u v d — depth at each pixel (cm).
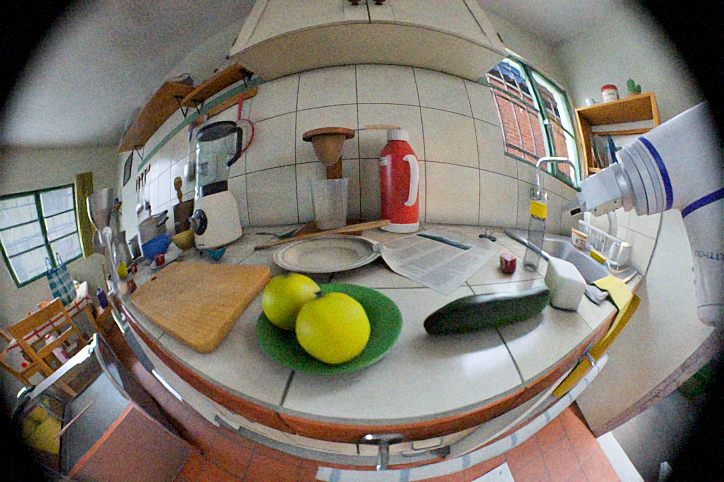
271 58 30.8
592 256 26.6
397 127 44.8
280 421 10.4
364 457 47.4
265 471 31.7
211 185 42.3
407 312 22.4
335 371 13.0
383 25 18.8
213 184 42.6
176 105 41.9
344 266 30.6
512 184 54.5
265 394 11.6
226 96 48.8
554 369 7.8
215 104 49.9
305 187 63.0
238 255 41.3
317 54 35.0
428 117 51.1
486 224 61.4
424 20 14.2
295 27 17.6
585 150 24.8
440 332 17.0
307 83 48.8
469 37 14.2
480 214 60.5
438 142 54.0
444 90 45.6
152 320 14.4
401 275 31.1
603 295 9.5
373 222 43.1
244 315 21.5
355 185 61.7
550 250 48.7
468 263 33.7
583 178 40.2
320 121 54.8
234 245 48.8
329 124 55.1
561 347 9.6
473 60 25.4
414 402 11.3
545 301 15.2
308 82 48.6
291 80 48.1
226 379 12.0
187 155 59.1
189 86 34.4
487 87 40.1
